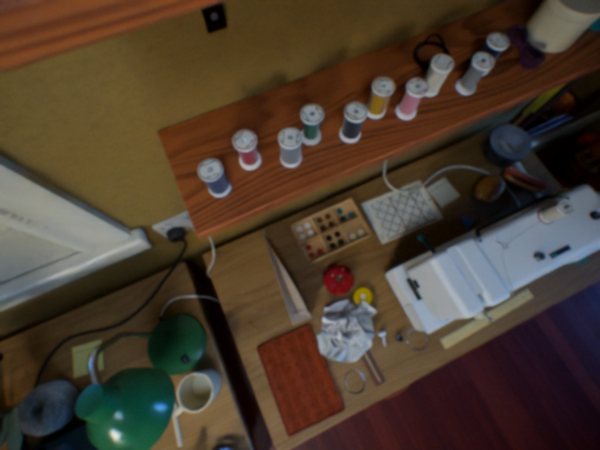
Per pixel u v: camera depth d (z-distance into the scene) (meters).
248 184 0.391
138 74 0.335
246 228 0.898
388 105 0.429
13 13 0.091
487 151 0.953
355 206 0.895
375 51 0.460
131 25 0.108
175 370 0.754
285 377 0.769
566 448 1.357
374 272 0.858
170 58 0.335
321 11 0.365
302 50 0.404
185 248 0.760
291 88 0.438
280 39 0.374
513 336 1.503
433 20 0.462
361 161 0.401
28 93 0.303
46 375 0.767
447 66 0.392
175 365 0.755
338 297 0.837
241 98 0.433
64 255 0.599
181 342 0.766
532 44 0.462
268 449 0.858
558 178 1.767
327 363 0.785
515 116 1.072
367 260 0.869
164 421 0.441
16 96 0.301
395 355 0.791
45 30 0.099
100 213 0.524
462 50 0.460
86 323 0.806
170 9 0.109
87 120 0.358
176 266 0.853
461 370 1.455
